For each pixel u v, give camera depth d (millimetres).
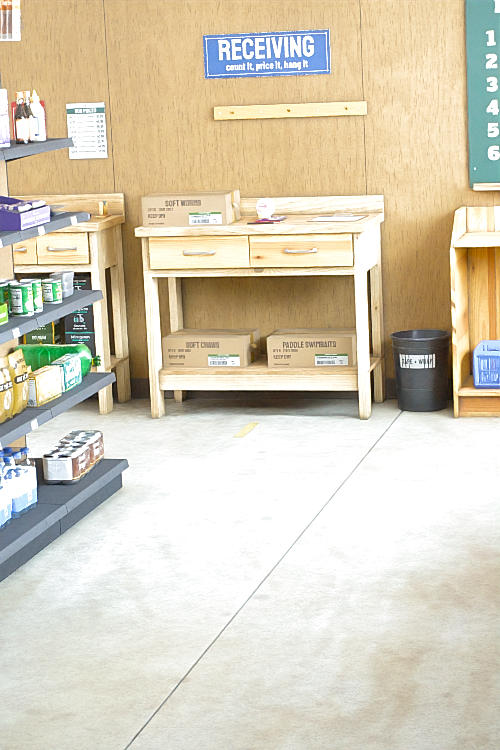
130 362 8899
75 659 5161
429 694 4759
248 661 5076
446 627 5286
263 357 8616
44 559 6186
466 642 5148
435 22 8234
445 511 6560
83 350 6924
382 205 8428
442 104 8295
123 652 5201
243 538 6330
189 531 6453
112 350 8910
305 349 8298
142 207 8276
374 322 8463
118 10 8584
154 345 8356
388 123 8371
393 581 5753
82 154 8751
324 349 8281
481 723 4543
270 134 8516
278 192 8559
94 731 4611
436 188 8373
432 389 8266
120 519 6661
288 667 5013
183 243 8212
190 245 8206
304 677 4929
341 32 8346
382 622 5358
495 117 8230
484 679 4849
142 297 8821
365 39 8325
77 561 6143
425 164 8365
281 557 6081
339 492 6904
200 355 8429
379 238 8445
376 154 8412
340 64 8375
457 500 6705
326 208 8495
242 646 5204
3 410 6114
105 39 8626
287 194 8550
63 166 8795
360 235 8025
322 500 6797
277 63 8441
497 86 8202
